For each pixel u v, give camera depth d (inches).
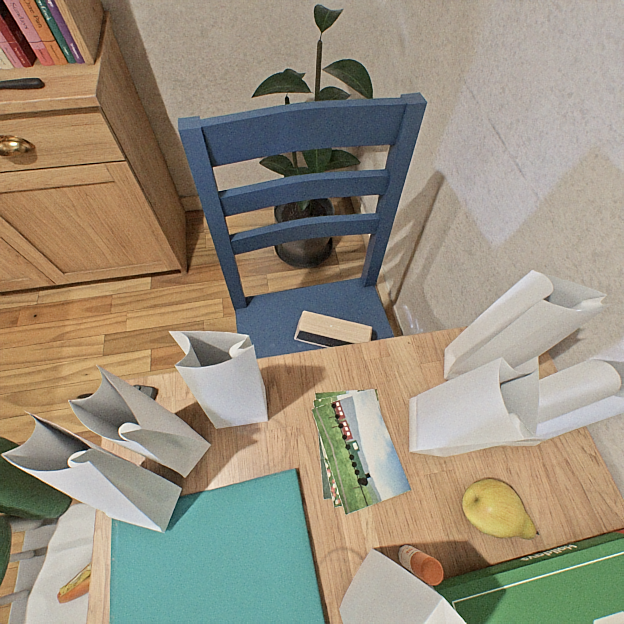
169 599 17.17
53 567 26.81
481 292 31.79
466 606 16.07
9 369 51.83
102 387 12.65
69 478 11.53
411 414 21.30
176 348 53.97
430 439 18.19
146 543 18.29
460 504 19.51
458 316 36.29
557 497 19.79
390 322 55.79
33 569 26.73
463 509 18.32
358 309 37.61
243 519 18.74
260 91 38.26
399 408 21.83
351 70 34.67
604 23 18.08
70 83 32.16
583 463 20.64
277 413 21.51
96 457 12.46
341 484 19.69
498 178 27.48
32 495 25.81
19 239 45.67
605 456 21.60
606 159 18.96
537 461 20.63
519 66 23.89
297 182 26.40
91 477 11.83
